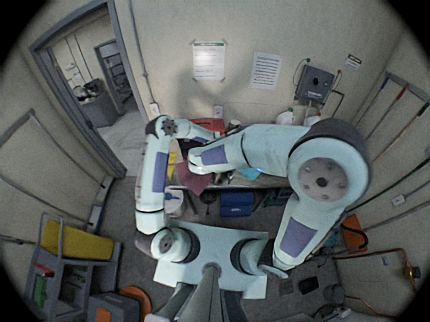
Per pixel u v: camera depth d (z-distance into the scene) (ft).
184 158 3.388
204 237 1.830
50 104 2.268
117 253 3.582
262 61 2.357
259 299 3.182
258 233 1.861
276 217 5.193
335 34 1.503
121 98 11.629
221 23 1.731
